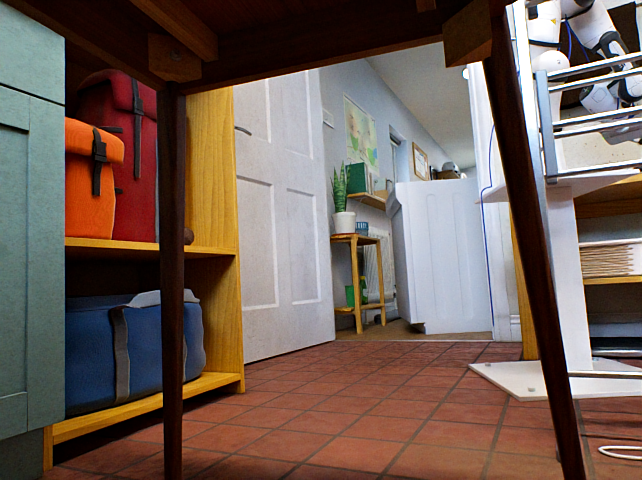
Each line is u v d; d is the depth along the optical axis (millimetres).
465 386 1290
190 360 1265
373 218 3934
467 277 2553
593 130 887
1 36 761
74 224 989
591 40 1530
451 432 916
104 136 1057
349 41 636
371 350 2069
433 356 1814
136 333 1100
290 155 2290
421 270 2564
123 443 968
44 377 770
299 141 2380
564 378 544
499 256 2118
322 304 2403
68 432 879
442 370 1531
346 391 1314
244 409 1184
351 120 3684
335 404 1180
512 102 559
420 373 1503
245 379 1576
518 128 557
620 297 1911
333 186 3234
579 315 1287
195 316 1303
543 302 551
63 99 851
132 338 1088
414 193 2610
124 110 1256
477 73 2219
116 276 1503
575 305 1290
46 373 773
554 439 844
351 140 3640
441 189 2606
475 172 8501
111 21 606
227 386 1391
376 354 1948
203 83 705
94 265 1434
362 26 631
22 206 771
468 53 555
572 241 1308
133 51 643
